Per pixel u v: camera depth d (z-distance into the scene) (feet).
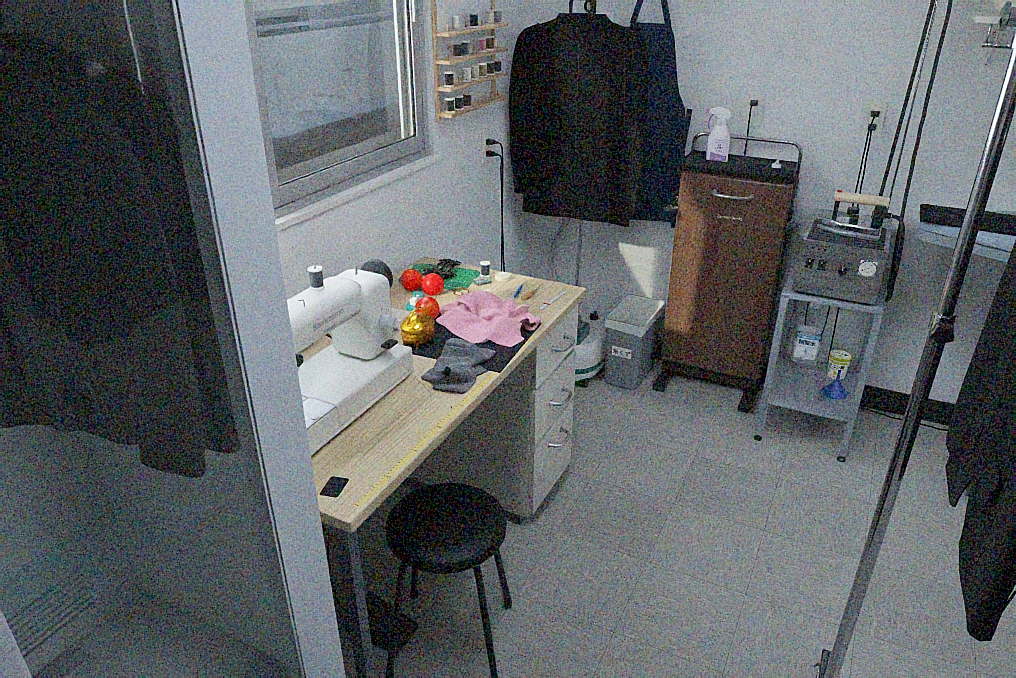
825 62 8.845
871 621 7.060
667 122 9.926
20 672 2.802
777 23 8.901
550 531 8.175
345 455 5.262
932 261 9.231
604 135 9.384
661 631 6.971
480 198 9.866
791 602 7.275
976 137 8.464
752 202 9.283
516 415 7.564
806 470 9.125
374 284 5.712
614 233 11.041
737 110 9.530
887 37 8.450
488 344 6.730
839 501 8.609
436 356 6.532
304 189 6.868
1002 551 3.533
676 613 7.160
